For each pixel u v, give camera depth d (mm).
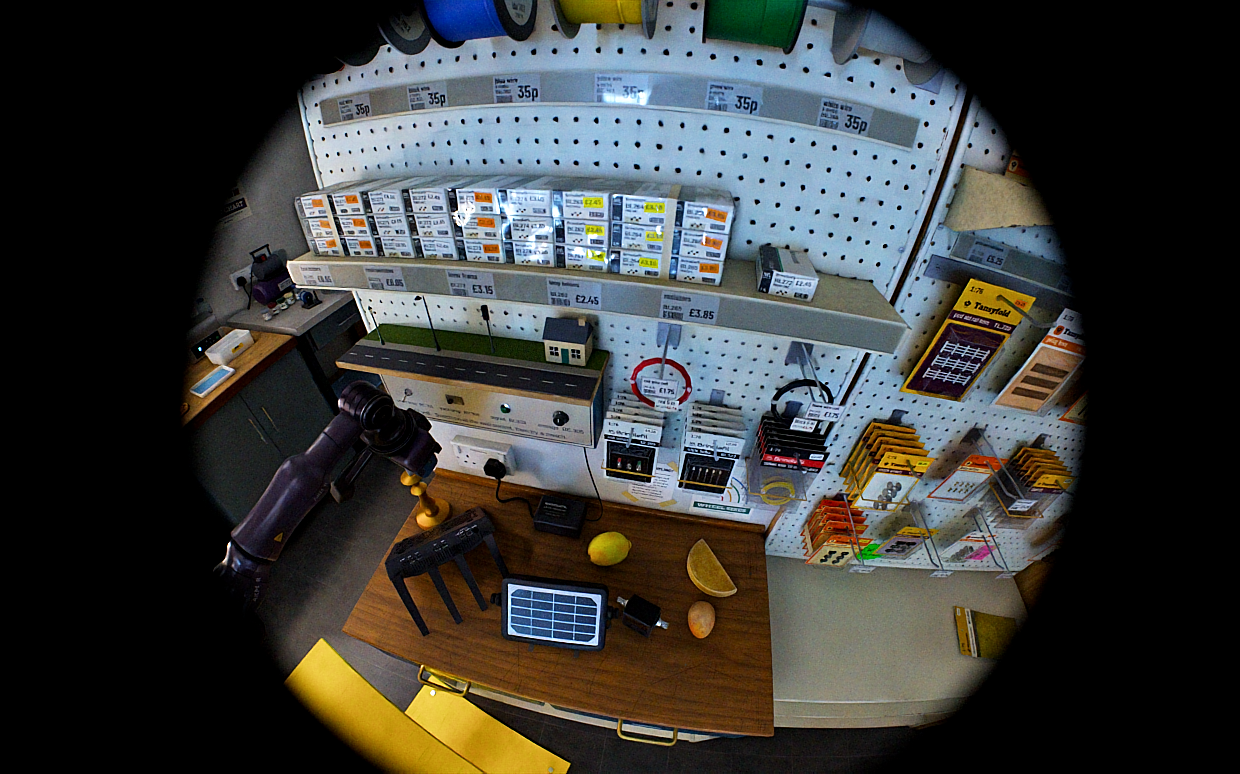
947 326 413
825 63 310
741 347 549
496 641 652
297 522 335
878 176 371
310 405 1529
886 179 370
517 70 359
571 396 500
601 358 571
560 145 409
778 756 1038
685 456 593
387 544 1575
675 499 861
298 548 1482
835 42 266
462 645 638
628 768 1014
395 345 570
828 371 549
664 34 320
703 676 626
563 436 647
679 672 631
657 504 886
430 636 642
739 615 719
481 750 1005
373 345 568
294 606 1275
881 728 1077
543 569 777
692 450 583
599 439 727
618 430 582
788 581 894
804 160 378
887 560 868
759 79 334
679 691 605
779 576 905
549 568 779
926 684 673
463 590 723
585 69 351
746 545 847
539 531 847
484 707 1126
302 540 1517
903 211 388
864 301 395
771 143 374
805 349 512
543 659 635
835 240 428
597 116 384
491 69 360
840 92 325
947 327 414
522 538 830
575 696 589
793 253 420
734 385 595
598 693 596
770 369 565
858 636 779
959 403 539
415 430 472
